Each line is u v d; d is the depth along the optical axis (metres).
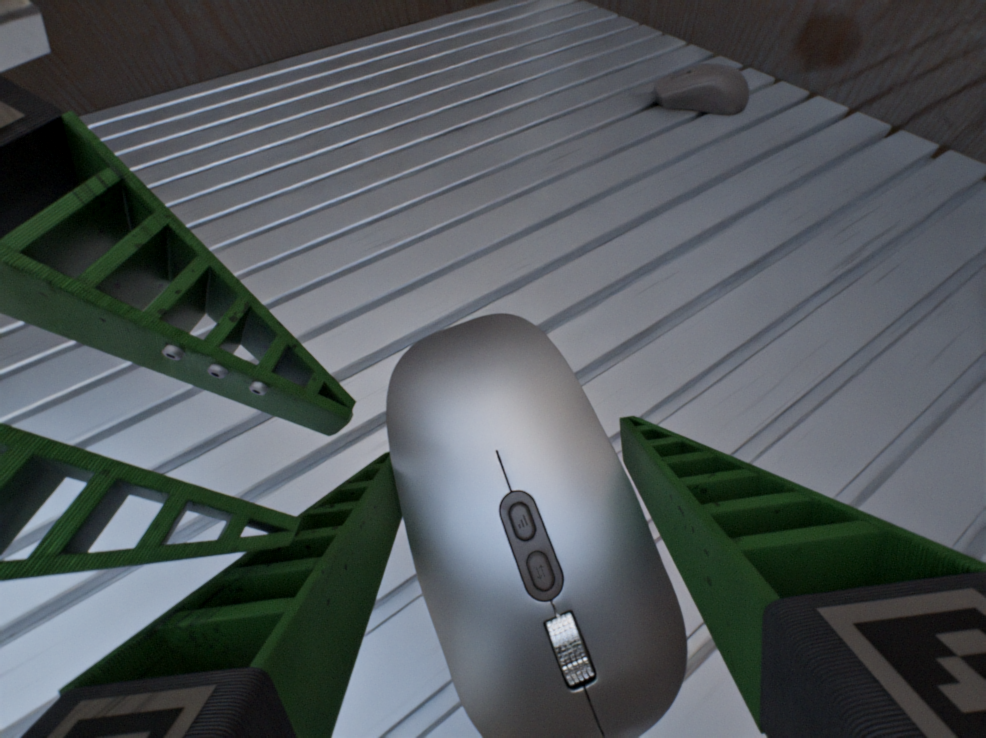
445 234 0.343
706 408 0.244
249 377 0.069
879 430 0.232
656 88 0.443
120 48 0.477
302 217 0.371
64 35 0.447
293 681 0.055
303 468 0.245
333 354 0.277
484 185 0.380
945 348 0.261
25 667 0.185
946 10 0.345
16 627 0.199
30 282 0.057
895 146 0.389
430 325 0.290
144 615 0.195
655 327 0.286
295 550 0.077
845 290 0.291
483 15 0.635
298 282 0.318
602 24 0.590
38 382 0.274
